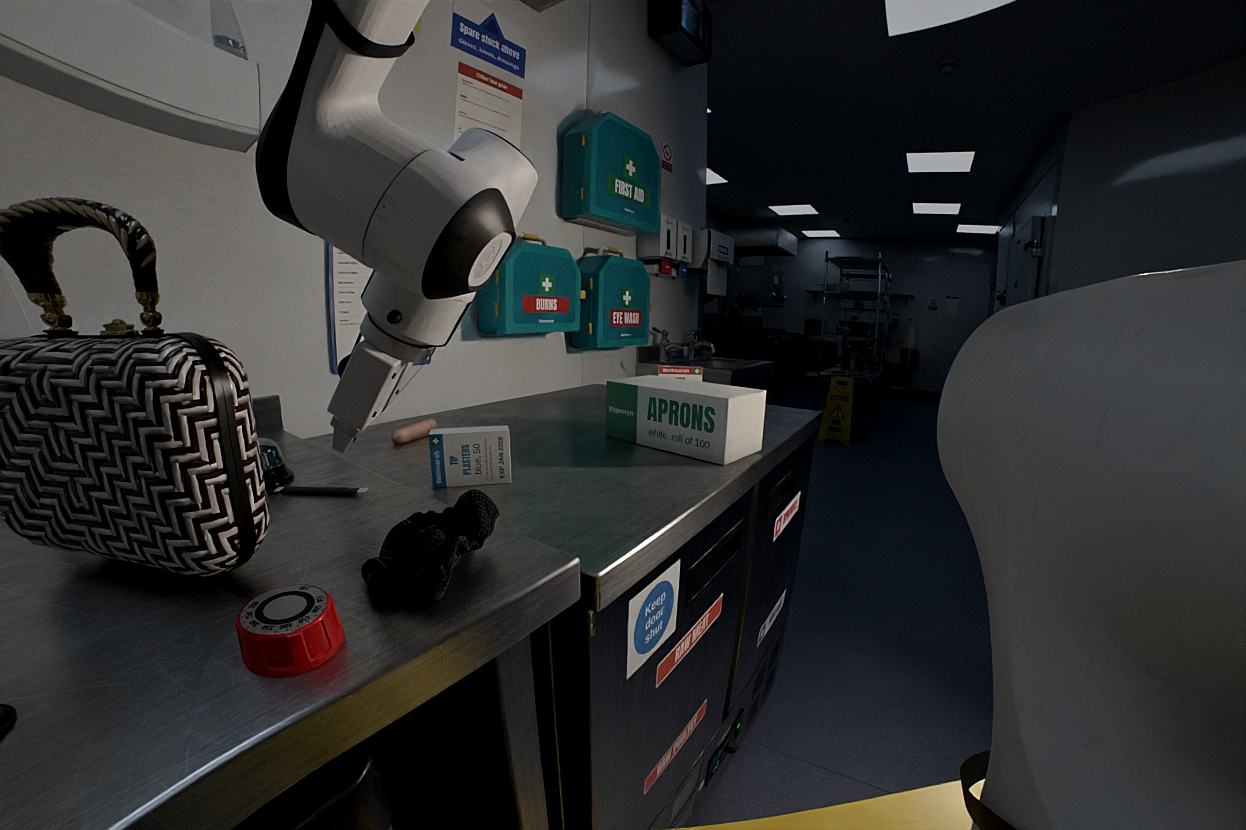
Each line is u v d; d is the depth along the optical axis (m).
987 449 0.133
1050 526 0.105
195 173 0.579
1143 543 0.082
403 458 0.684
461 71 0.932
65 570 0.280
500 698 0.351
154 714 0.175
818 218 6.213
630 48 1.415
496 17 0.966
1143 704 0.091
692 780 0.789
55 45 0.429
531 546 0.378
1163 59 1.967
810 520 2.576
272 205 0.262
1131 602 0.087
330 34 0.205
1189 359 0.081
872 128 2.977
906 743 1.067
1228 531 0.071
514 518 0.493
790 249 6.645
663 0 1.408
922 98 2.403
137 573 0.280
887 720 1.157
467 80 0.951
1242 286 0.084
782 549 1.017
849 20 1.783
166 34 0.477
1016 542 0.117
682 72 1.711
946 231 5.952
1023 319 0.133
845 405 4.188
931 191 4.252
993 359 0.137
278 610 0.227
